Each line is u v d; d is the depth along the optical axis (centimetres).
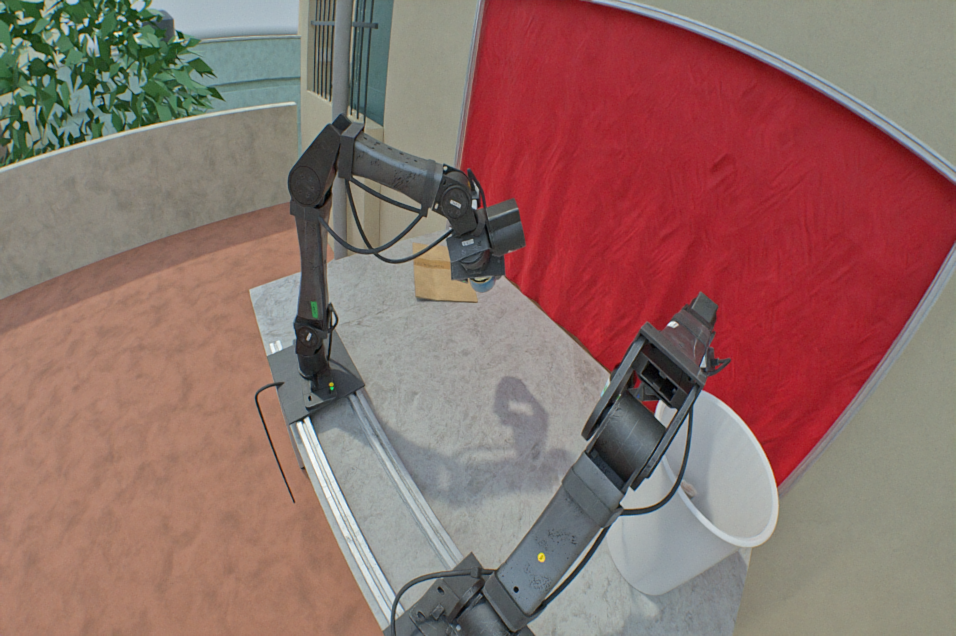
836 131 42.2
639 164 77.8
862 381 46.4
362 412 67.5
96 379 117.7
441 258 121.2
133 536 84.5
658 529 47.1
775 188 54.8
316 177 46.3
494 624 33.5
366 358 82.0
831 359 51.7
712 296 71.0
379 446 63.2
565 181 95.3
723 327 70.9
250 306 190.7
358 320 90.6
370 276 105.7
